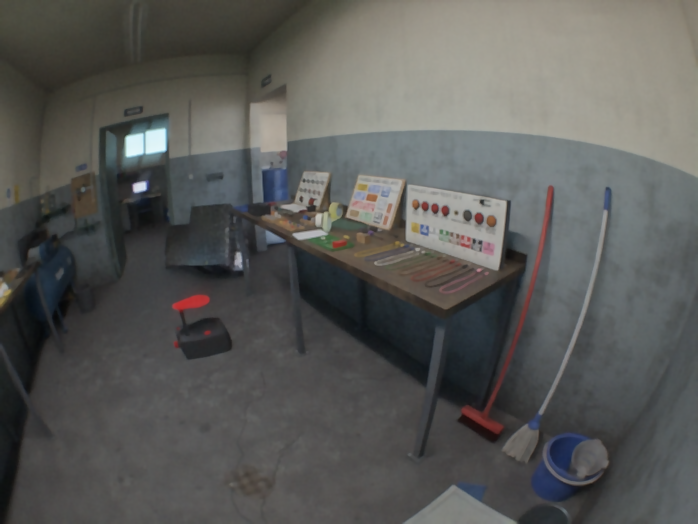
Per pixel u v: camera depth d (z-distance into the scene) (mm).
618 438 850
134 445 1104
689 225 549
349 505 1024
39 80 1118
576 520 584
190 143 3502
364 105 1953
